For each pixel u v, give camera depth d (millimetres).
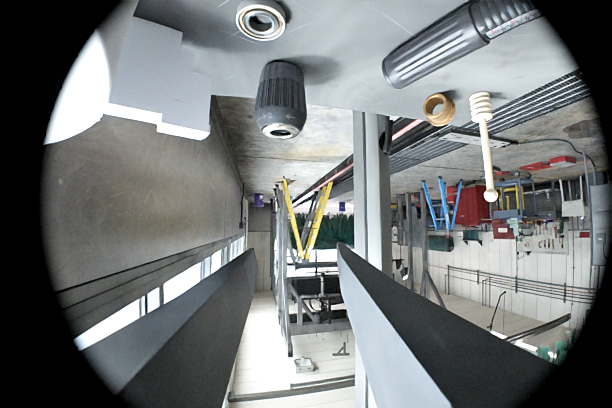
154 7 131
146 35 140
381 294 62
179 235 1279
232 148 3227
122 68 131
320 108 2154
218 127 2214
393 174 4862
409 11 145
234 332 78
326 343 5400
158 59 146
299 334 5391
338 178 5261
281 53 187
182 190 1320
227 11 143
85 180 511
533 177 4990
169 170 1104
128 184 728
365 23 157
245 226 7439
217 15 146
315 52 187
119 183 672
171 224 1151
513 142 2811
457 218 5769
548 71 188
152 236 926
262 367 4345
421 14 146
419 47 156
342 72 213
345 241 8137
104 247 595
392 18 151
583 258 4883
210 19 148
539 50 164
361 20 154
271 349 5077
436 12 143
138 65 138
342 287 94
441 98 242
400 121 2332
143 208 843
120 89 131
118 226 671
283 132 214
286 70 192
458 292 8863
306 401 3410
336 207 12851
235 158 3699
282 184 5510
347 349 5104
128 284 710
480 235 8046
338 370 4285
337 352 4845
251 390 3630
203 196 1857
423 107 252
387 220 1239
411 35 166
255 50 182
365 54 189
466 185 5967
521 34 151
